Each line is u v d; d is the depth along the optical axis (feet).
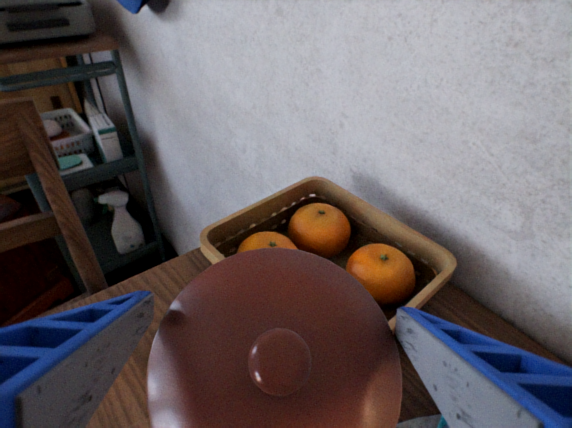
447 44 0.989
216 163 2.451
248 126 1.952
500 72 0.914
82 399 0.226
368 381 0.331
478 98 0.978
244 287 0.359
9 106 1.648
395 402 0.339
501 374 0.222
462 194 1.119
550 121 0.870
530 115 0.898
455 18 0.949
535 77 0.861
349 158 1.444
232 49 1.800
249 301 0.352
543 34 0.819
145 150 3.676
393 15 1.079
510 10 0.851
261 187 2.089
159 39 2.425
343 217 1.219
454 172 1.113
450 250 1.231
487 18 0.893
